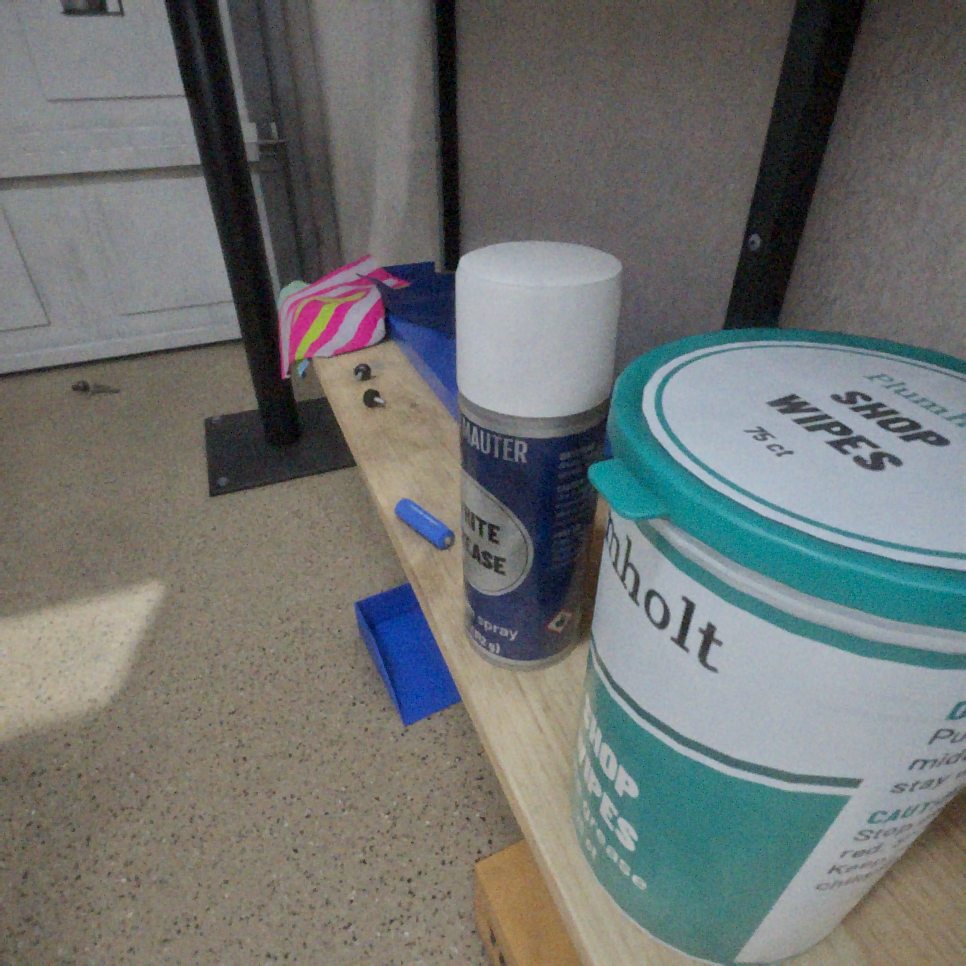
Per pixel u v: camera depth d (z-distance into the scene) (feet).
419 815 2.269
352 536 3.621
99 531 3.662
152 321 5.829
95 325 5.656
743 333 0.621
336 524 3.715
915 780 0.435
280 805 2.299
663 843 0.593
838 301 1.175
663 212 1.581
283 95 5.037
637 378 0.535
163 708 2.648
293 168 5.356
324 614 3.107
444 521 1.369
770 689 0.419
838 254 1.152
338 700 2.685
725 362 0.573
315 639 2.972
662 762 0.539
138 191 5.235
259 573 3.358
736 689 0.439
